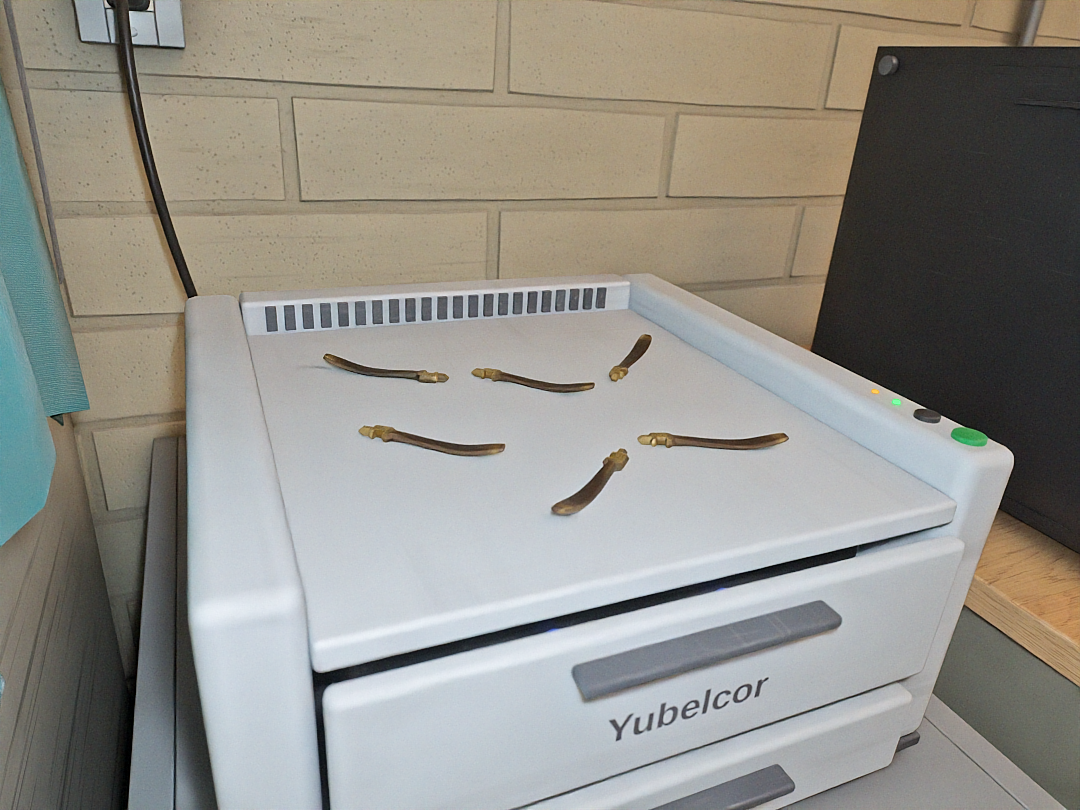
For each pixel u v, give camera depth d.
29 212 0.381
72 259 0.658
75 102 0.616
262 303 0.509
